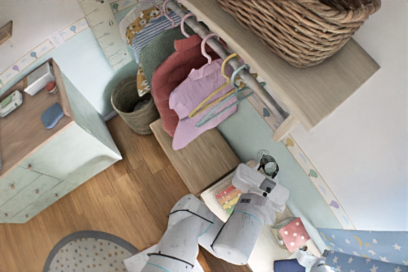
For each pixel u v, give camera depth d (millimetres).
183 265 410
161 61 654
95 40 1144
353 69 273
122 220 1596
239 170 633
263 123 836
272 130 800
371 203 464
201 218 520
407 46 215
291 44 237
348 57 282
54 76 1004
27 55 884
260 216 517
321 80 261
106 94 1636
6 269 1321
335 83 260
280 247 940
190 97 586
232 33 288
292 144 719
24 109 958
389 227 421
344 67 273
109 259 1468
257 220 505
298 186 841
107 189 1685
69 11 864
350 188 529
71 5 843
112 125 1900
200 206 538
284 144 772
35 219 1546
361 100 364
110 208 1627
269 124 795
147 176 1734
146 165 1768
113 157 1551
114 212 1617
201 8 311
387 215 416
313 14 174
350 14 158
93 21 1012
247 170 646
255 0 232
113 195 1668
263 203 511
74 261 1437
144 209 1635
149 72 657
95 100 1605
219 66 528
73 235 1521
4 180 867
